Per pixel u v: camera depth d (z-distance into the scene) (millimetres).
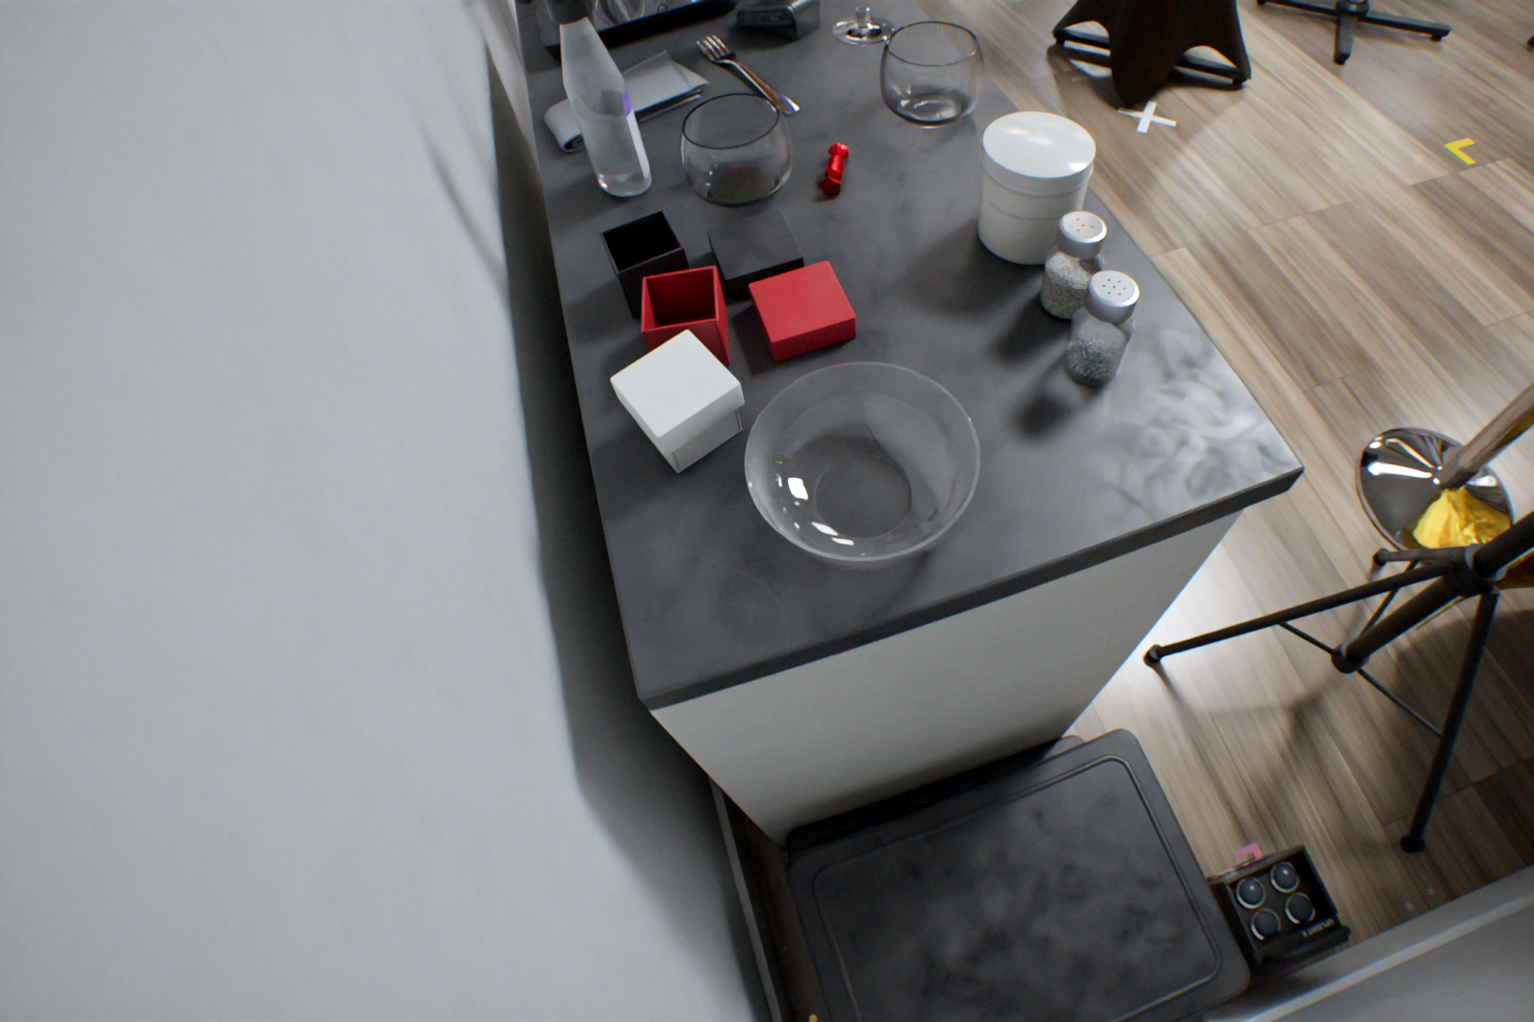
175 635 189
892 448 525
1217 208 1733
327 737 247
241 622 221
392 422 390
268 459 263
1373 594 889
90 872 138
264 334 282
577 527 778
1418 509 1230
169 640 186
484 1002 282
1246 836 1061
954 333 567
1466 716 1075
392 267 452
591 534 839
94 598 164
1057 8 2294
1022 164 526
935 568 476
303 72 378
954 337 565
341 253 378
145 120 229
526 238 982
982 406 531
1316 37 2058
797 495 518
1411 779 1047
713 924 792
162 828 162
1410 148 1754
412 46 635
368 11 524
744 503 521
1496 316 1450
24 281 165
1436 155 1728
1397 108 1842
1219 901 916
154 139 232
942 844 812
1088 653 673
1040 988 717
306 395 305
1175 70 2044
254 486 250
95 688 156
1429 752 1061
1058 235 512
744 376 577
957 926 765
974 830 814
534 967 339
